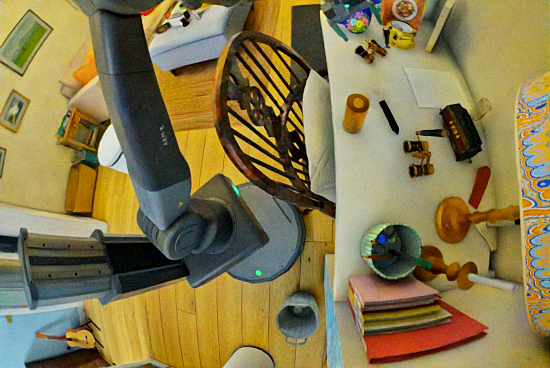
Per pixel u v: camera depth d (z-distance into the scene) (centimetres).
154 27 170.8
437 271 30.3
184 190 32.1
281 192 41.3
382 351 16.8
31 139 97.9
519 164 8.8
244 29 172.9
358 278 37.0
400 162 42.9
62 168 146.0
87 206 158.7
